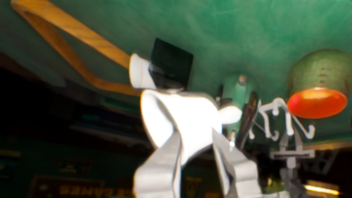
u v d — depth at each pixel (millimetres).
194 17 237
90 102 669
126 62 352
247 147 1108
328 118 506
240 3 207
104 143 3147
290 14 210
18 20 305
